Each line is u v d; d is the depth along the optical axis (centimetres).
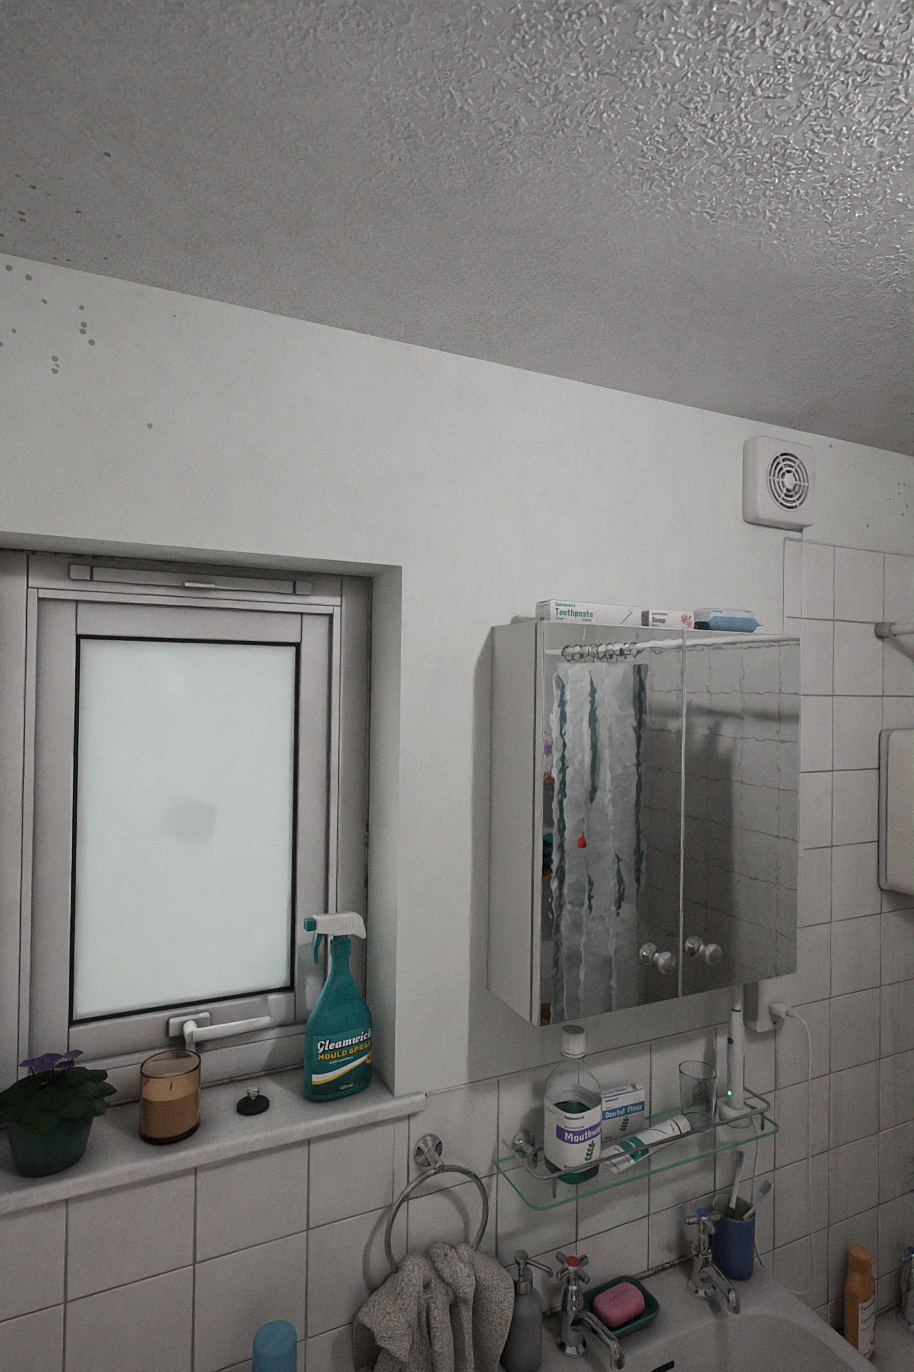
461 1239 118.1
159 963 115.5
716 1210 134.5
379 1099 112.2
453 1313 110.2
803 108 67.3
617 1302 122.5
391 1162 113.2
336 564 113.9
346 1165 110.2
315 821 124.4
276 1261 105.8
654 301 101.2
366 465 111.9
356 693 125.7
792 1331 123.9
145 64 63.6
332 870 124.0
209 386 102.3
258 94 66.6
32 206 82.8
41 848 107.4
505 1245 121.5
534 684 108.8
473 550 119.4
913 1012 165.2
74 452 95.3
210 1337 102.0
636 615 122.4
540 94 66.2
